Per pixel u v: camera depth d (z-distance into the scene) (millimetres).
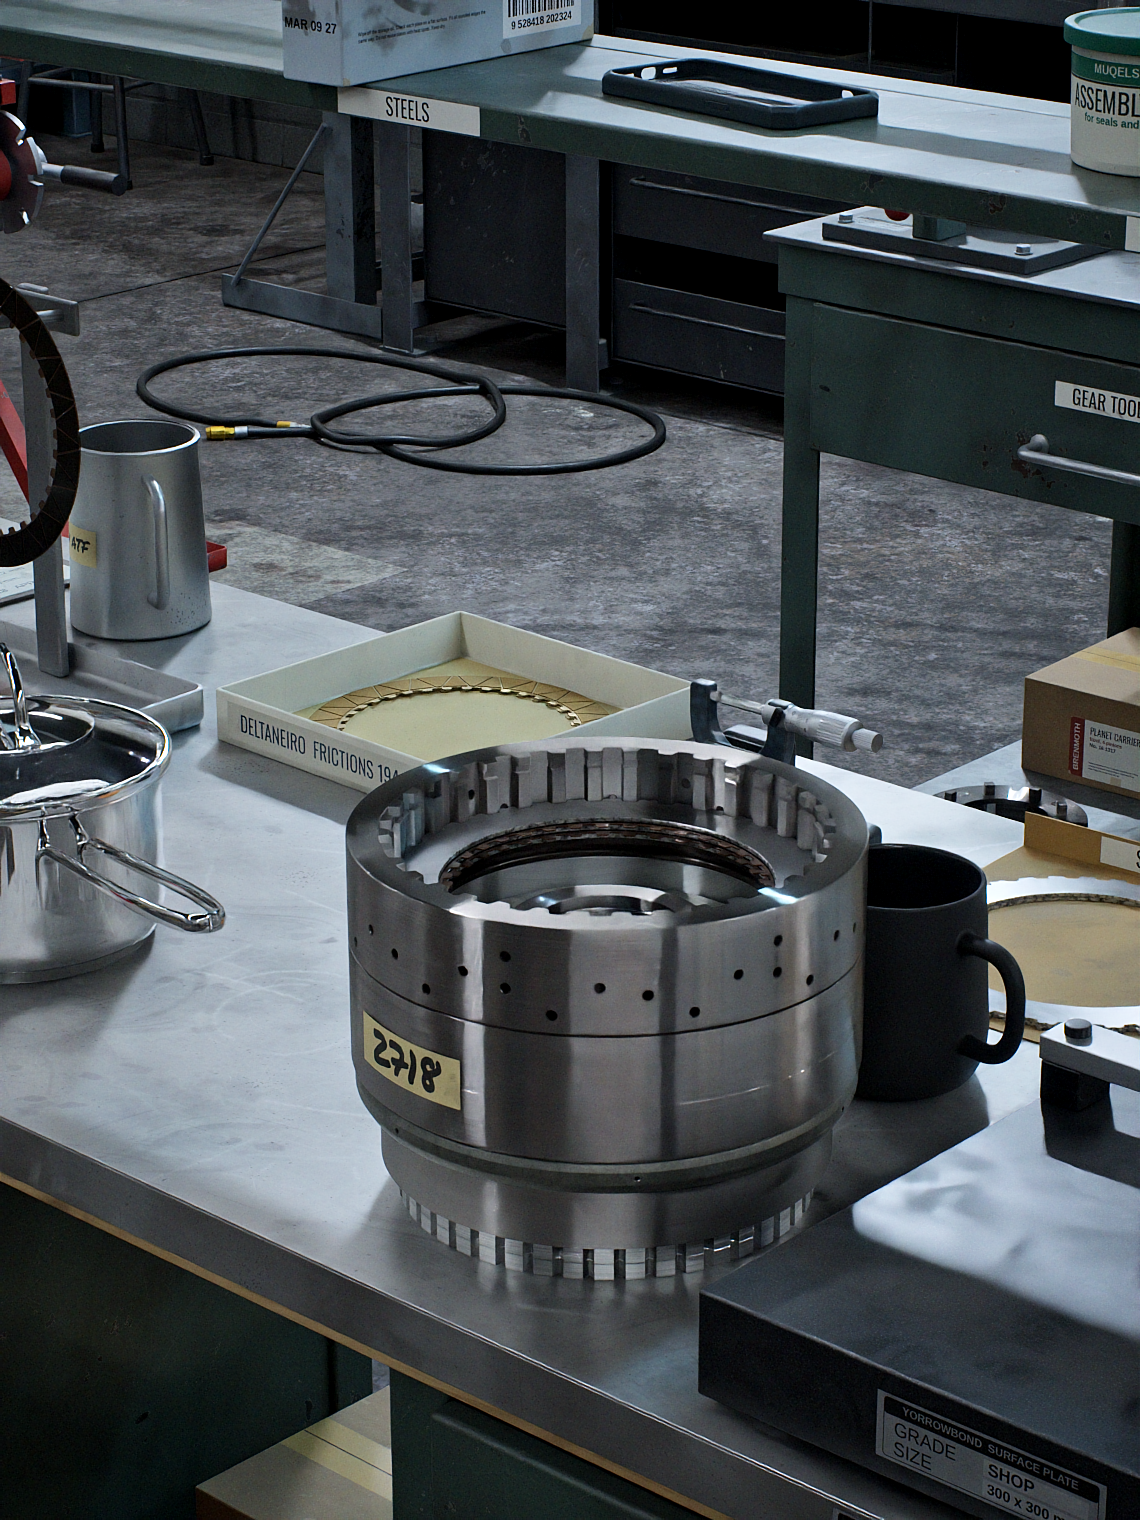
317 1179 1720
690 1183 1596
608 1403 1536
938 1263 1525
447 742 2262
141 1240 1736
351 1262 1643
